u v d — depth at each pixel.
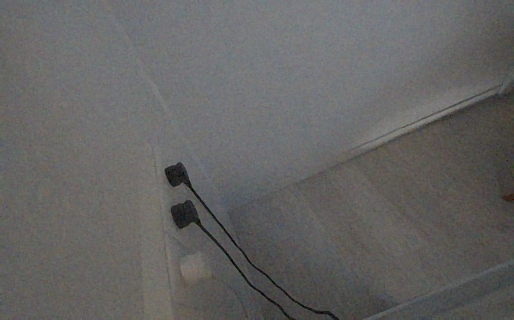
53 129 0.210
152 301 0.234
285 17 0.727
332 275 1.108
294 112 1.035
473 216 1.086
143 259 0.265
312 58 0.862
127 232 0.260
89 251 0.192
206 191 1.013
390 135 1.386
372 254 1.112
